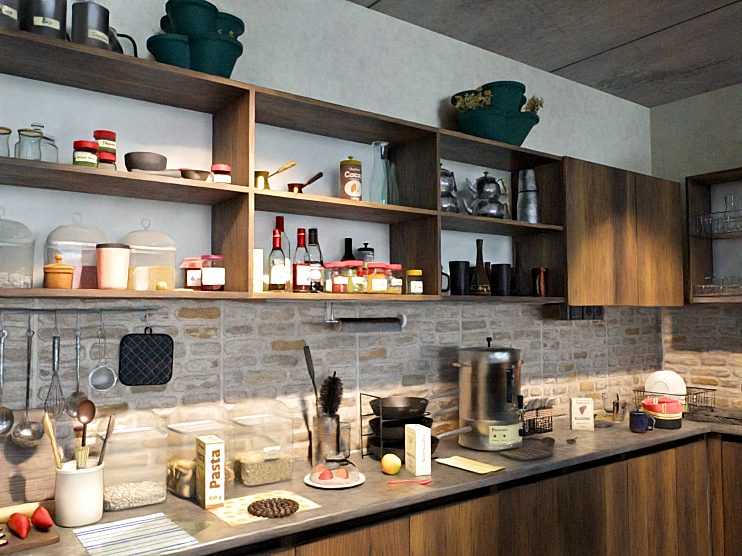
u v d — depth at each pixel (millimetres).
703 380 3734
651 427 2892
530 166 3065
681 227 3550
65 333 1934
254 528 1654
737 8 2722
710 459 3112
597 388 3578
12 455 1785
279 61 2437
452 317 2924
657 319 3976
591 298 3006
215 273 1948
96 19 1779
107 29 1815
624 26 2891
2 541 1504
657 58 3259
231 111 2103
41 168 1636
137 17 2116
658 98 3875
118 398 2024
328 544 1782
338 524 1868
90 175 1721
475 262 3011
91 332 1978
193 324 2183
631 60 3284
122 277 1757
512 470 2245
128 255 1779
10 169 1646
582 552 2479
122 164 2046
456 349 2927
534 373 3260
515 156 2865
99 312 1942
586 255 2997
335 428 2294
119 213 2034
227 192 1974
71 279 1691
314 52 2535
